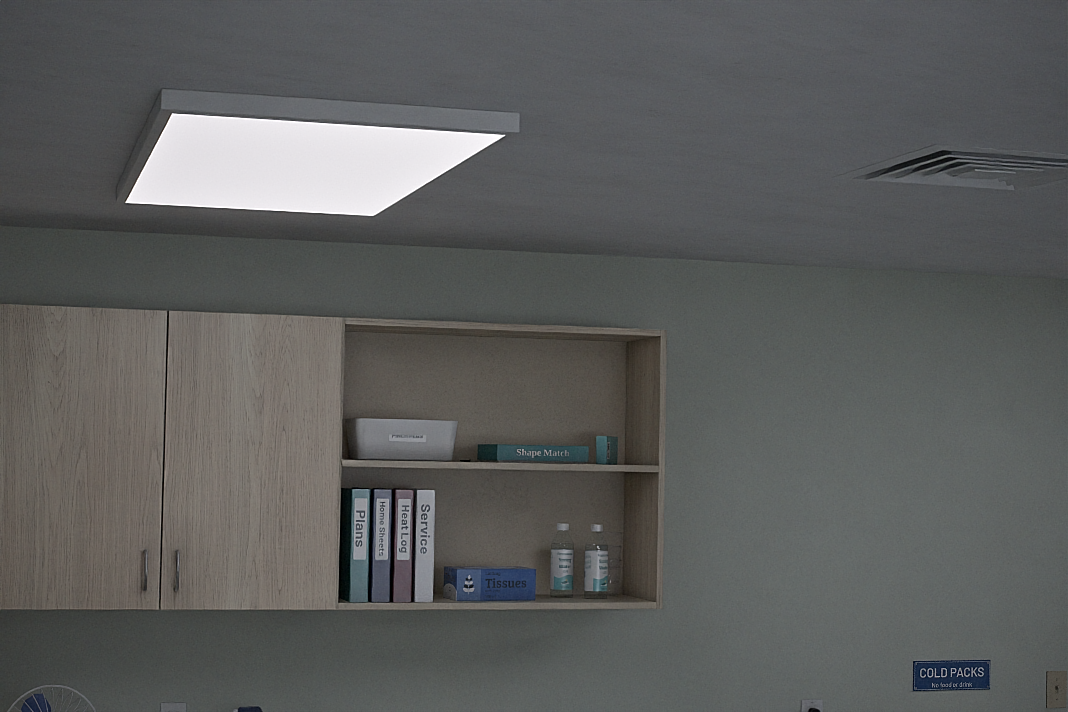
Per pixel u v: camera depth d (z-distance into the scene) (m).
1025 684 5.773
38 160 3.856
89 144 3.642
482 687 5.310
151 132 3.283
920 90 2.958
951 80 2.875
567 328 5.113
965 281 5.783
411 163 3.564
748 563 5.545
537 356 5.391
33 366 4.709
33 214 4.756
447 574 5.135
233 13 2.529
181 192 4.023
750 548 5.549
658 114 3.215
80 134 3.527
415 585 4.982
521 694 5.340
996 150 3.494
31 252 5.034
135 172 3.762
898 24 2.516
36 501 4.695
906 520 5.690
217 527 4.814
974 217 4.463
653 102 3.108
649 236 4.982
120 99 3.166
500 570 5.100
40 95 3.141
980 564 5.750
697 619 5.493
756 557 5.553
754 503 5.559
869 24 2.520
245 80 2.987
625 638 5.431
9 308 4.700
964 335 5.773
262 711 5.016
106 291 5.083
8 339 4.696
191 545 4.794
